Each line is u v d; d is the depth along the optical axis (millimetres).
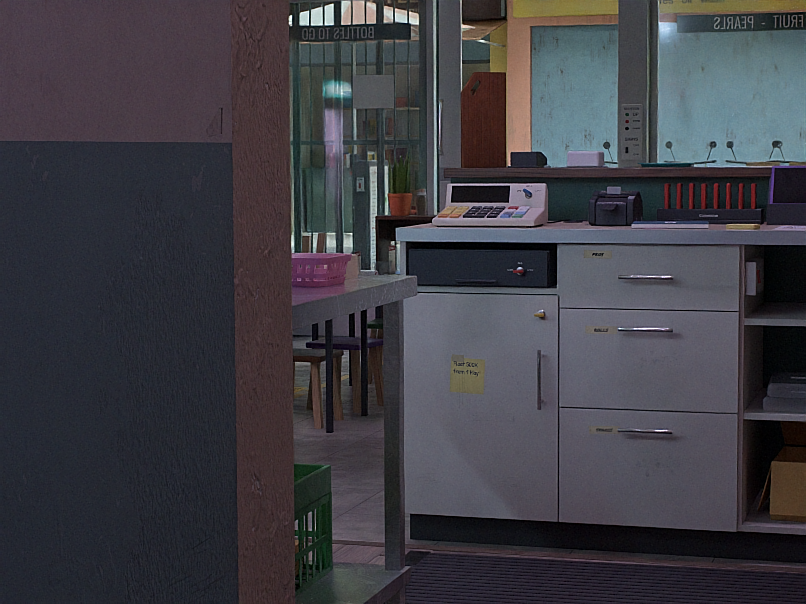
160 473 2139
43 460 1860
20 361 1809
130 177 2046
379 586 3846
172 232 2160
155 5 2101
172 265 2161
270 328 2477
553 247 5137
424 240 5049
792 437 5175
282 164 2510
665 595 4535
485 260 5021
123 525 2045
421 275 5079
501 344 5029
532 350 5004
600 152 5488
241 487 2385
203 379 2258
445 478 5109
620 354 4932
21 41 1799
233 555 2366
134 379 2066
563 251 4955
